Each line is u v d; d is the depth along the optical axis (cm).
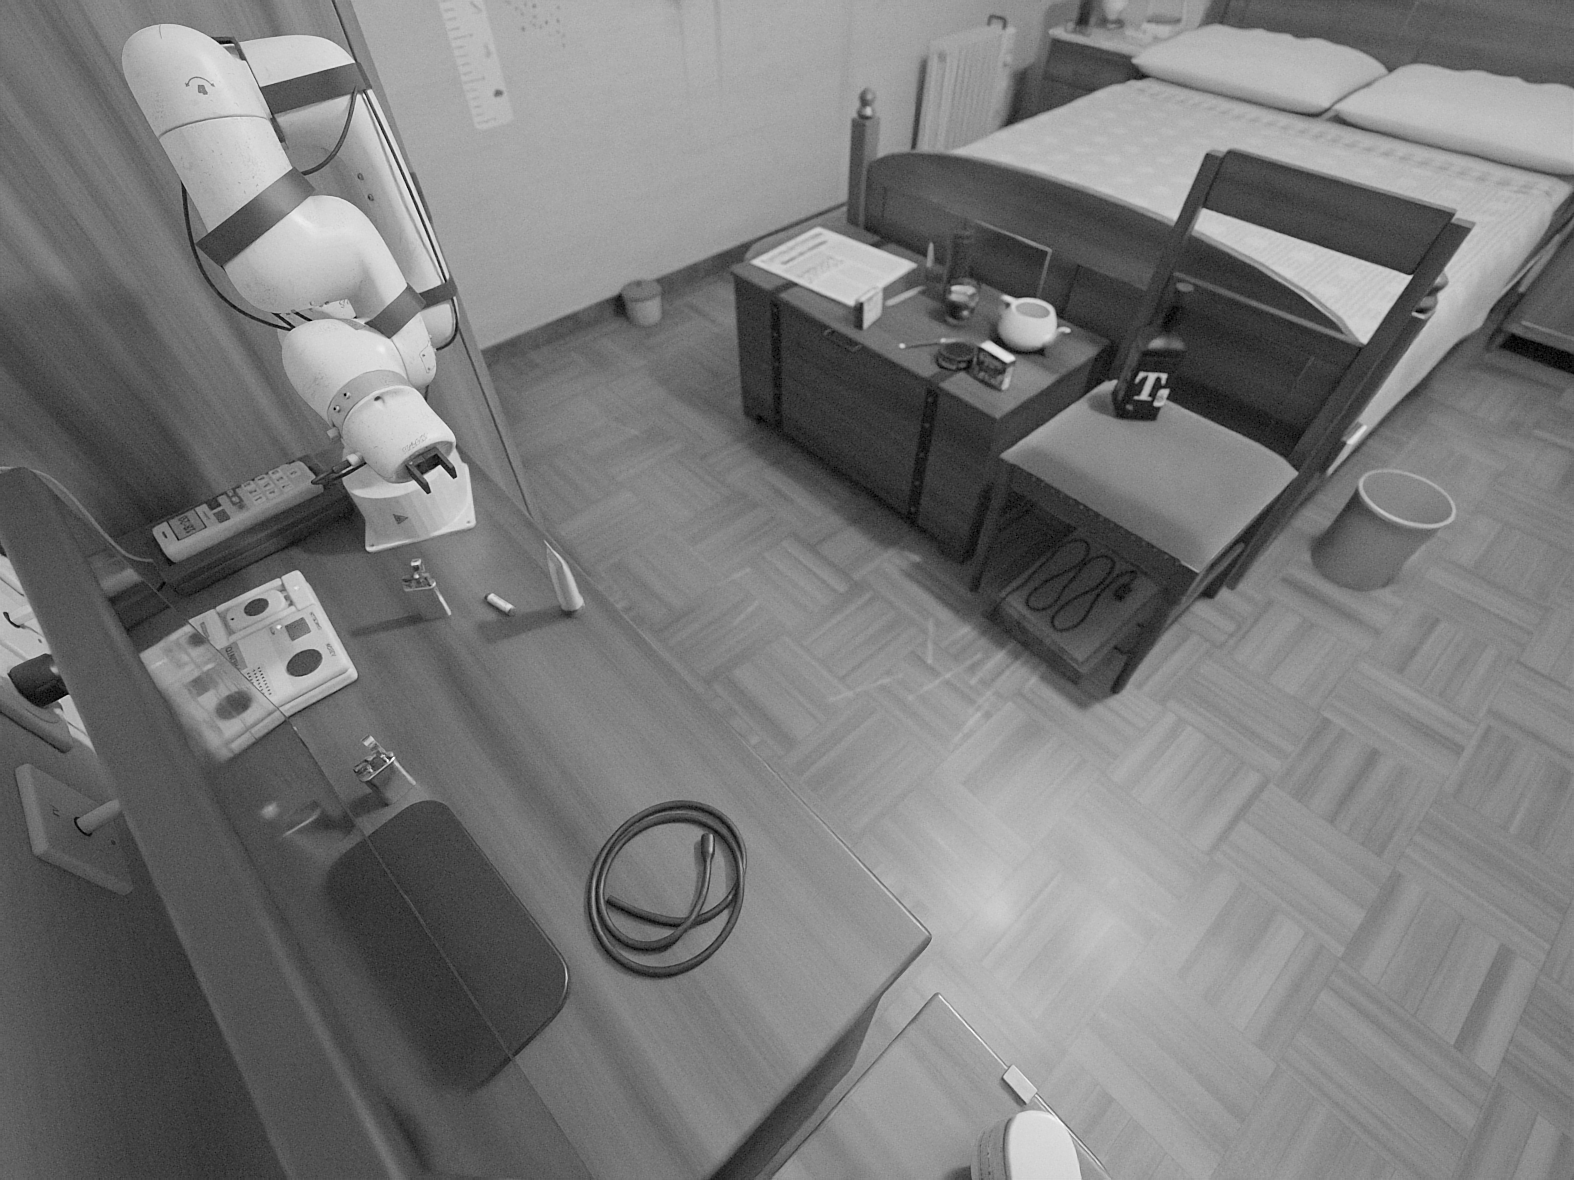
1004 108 357.4
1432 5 240.2
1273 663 170.3
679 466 218.8
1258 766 153.8
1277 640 174.5
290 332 63.7
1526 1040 121.5
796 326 189.9
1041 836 144.9
